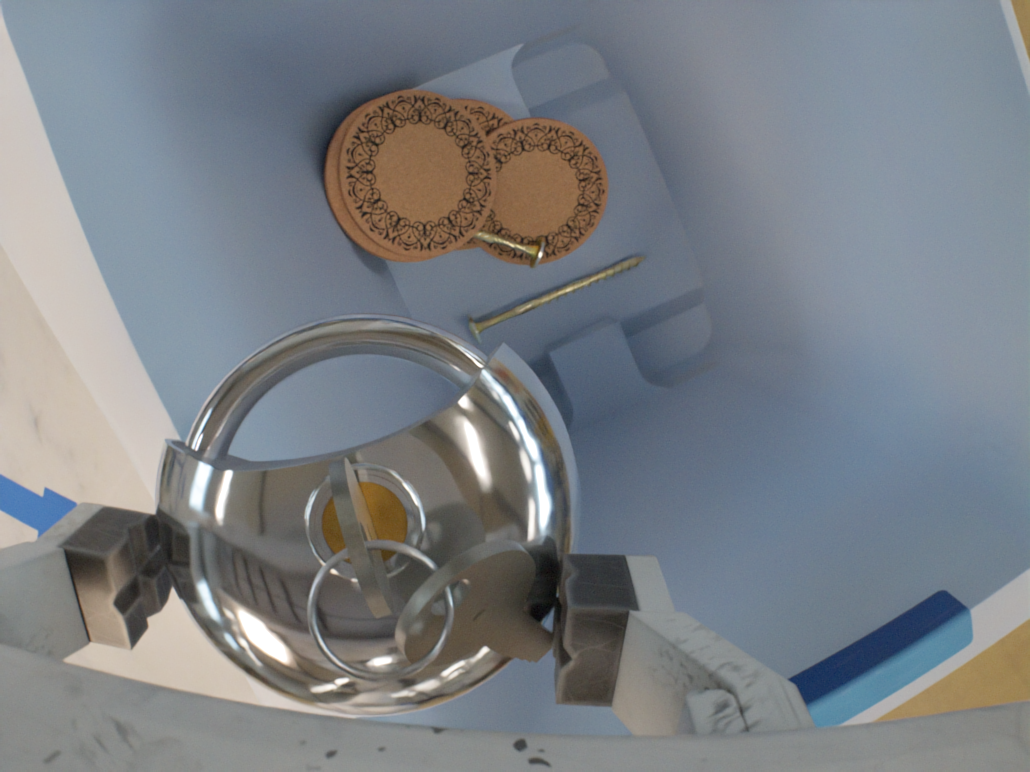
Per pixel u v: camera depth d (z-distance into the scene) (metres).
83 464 0.474
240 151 0.252
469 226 0.399
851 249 0.274
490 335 0.465
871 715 0.181
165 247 0.167
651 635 0.081
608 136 0.444
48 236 0.130
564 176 0.423
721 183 0.370
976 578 0.187
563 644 0.087
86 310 0.135
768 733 0.054
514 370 0.104
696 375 0.460
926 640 0.175
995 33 0.145
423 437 0.094
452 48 0.357
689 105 0.359
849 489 0.266
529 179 0.420
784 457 0.313
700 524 0.294
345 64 0.310
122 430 0.141
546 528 0.101
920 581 0.200
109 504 0.483
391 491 0.092
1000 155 0.166
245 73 0.257
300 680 0.093
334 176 0.355
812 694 0.179
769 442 0.333
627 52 0.402
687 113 0.367
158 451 0.143
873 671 0.175
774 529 0.266
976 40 0.152
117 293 0.138
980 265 0.197
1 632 0.075
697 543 0.282
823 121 0.249
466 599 0.077
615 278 0.465
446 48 0.353
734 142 0.332
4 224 0.128
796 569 0.237
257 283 0.222
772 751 0.051
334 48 0.285
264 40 0.242
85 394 0.463
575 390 0.452
